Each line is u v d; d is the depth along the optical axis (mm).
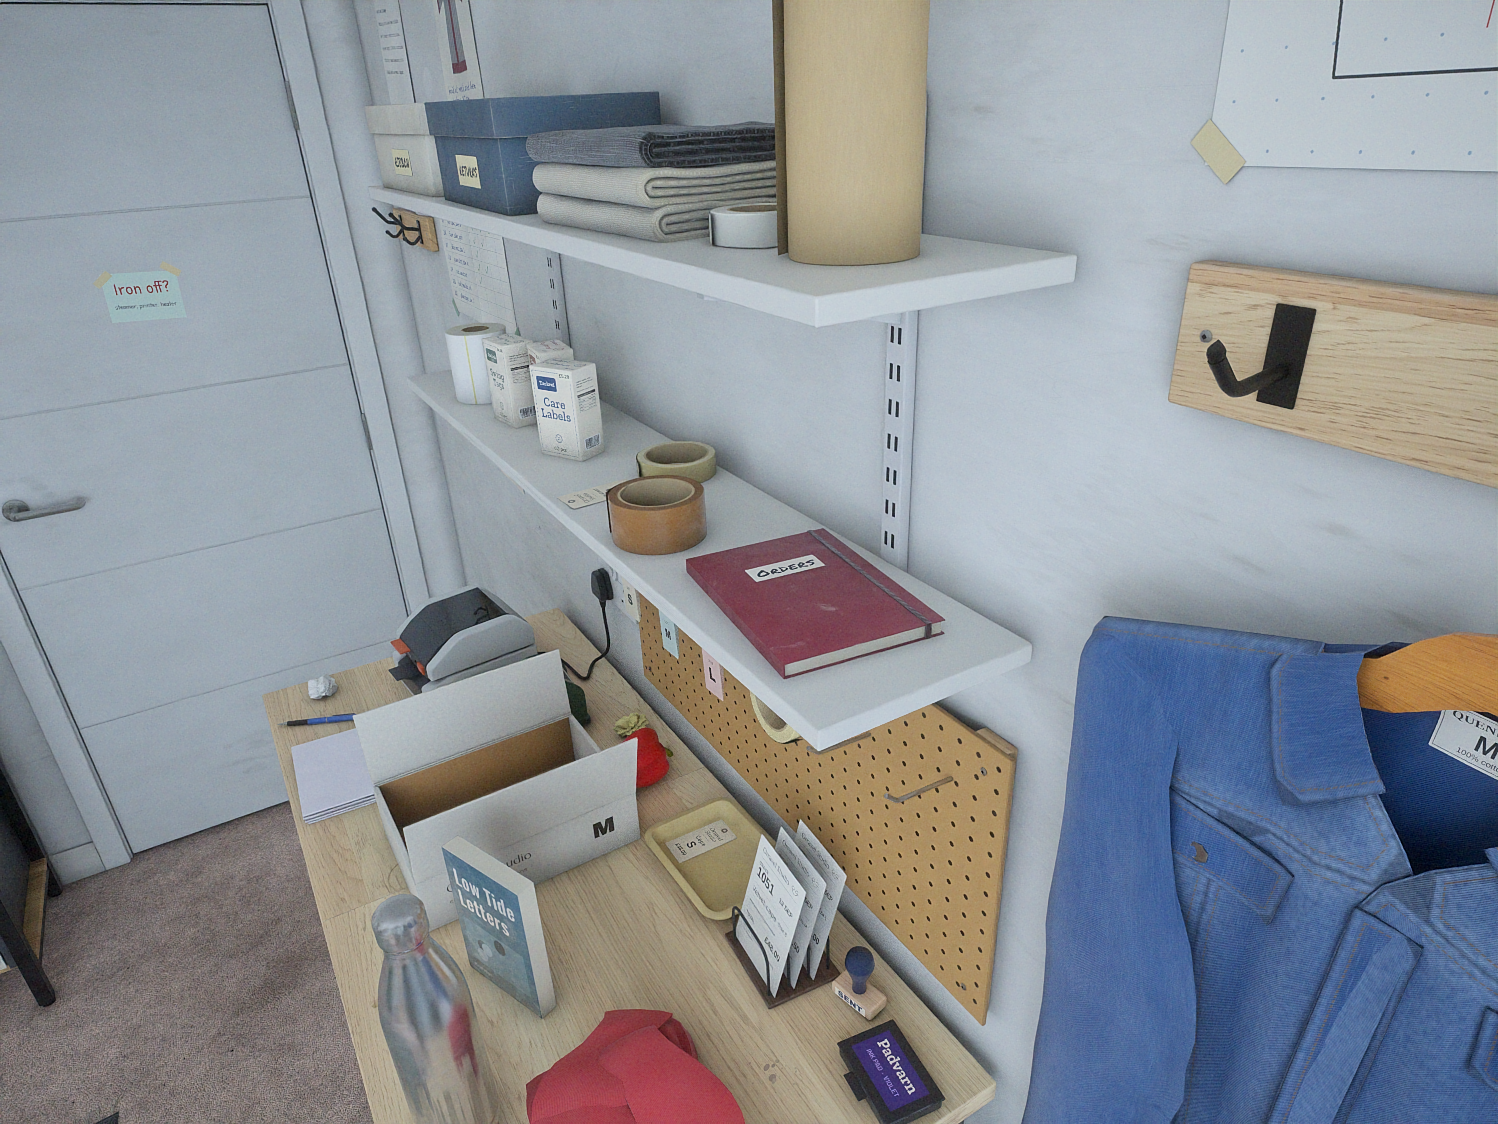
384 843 1337
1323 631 565
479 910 1058
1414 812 500
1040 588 760
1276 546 577
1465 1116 492
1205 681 568
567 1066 933
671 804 1388
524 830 1201
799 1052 1021
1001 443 754
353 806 1405
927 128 732
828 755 1102
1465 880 458
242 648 2548
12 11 1863
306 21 2110
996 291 601
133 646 2406
